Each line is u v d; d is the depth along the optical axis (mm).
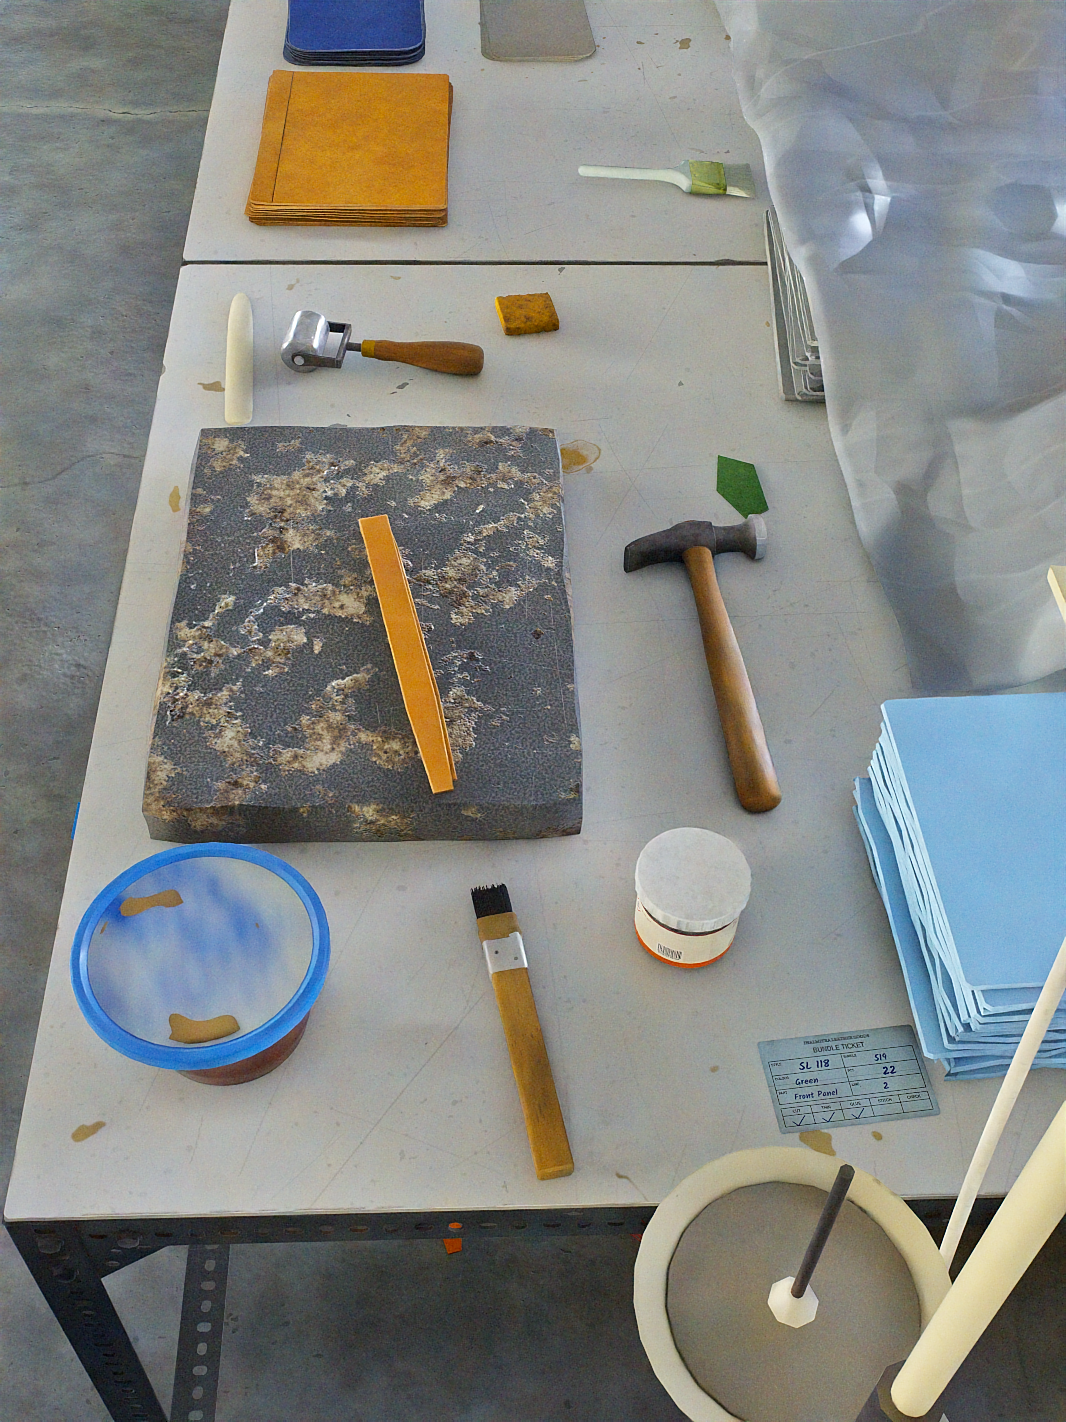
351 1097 953
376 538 1200
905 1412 467
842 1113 954
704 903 975
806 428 1376
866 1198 671
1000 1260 380
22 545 2342
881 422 1308
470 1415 1560
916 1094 964
